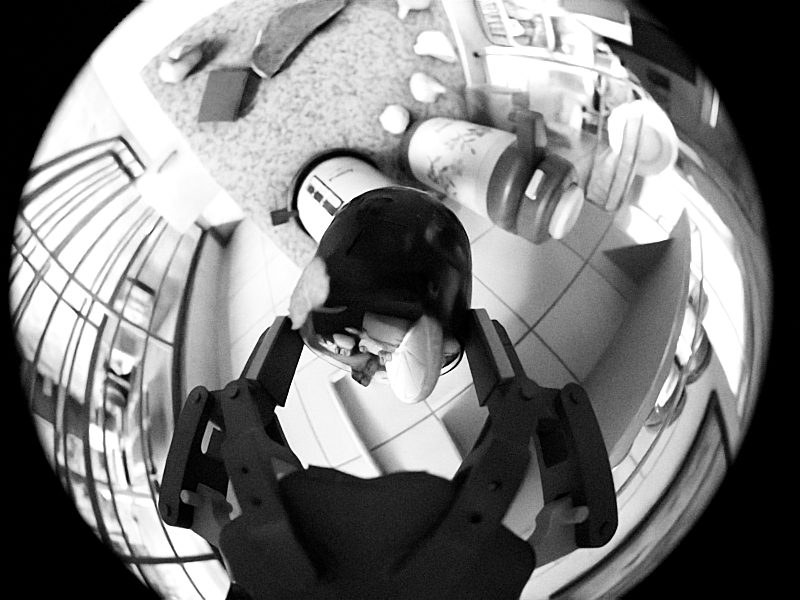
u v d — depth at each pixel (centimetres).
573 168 17.2
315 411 33.5
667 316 8.6
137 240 57.0
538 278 32.9
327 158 29.8
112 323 58.3
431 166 31.4
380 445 27.8
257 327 48.8
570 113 31.4
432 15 15.4
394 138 34.1
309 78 19.6
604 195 35.3
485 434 6.0
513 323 30.9
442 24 17.4
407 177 41.7
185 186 40.6
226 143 20.1
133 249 57.0
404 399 8.4
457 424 26.3
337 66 19.9
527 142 17.3
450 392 29.1
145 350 28.1
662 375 6.1
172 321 79.5
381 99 27.3
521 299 32.3
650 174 19.1
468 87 28.7
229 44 8.6
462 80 29.1
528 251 36.1
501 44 21.7
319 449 29.6
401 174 40.5
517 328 30.3
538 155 18.4
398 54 21.4
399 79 25.5
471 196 28.0
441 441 25.7
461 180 27.6
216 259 77.6
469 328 8.9
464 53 23.7
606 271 27.9
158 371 64.2
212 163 20.7
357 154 31.4
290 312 7.1
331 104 24.5
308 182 27.8
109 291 50.9
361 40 17.4
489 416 6.5
